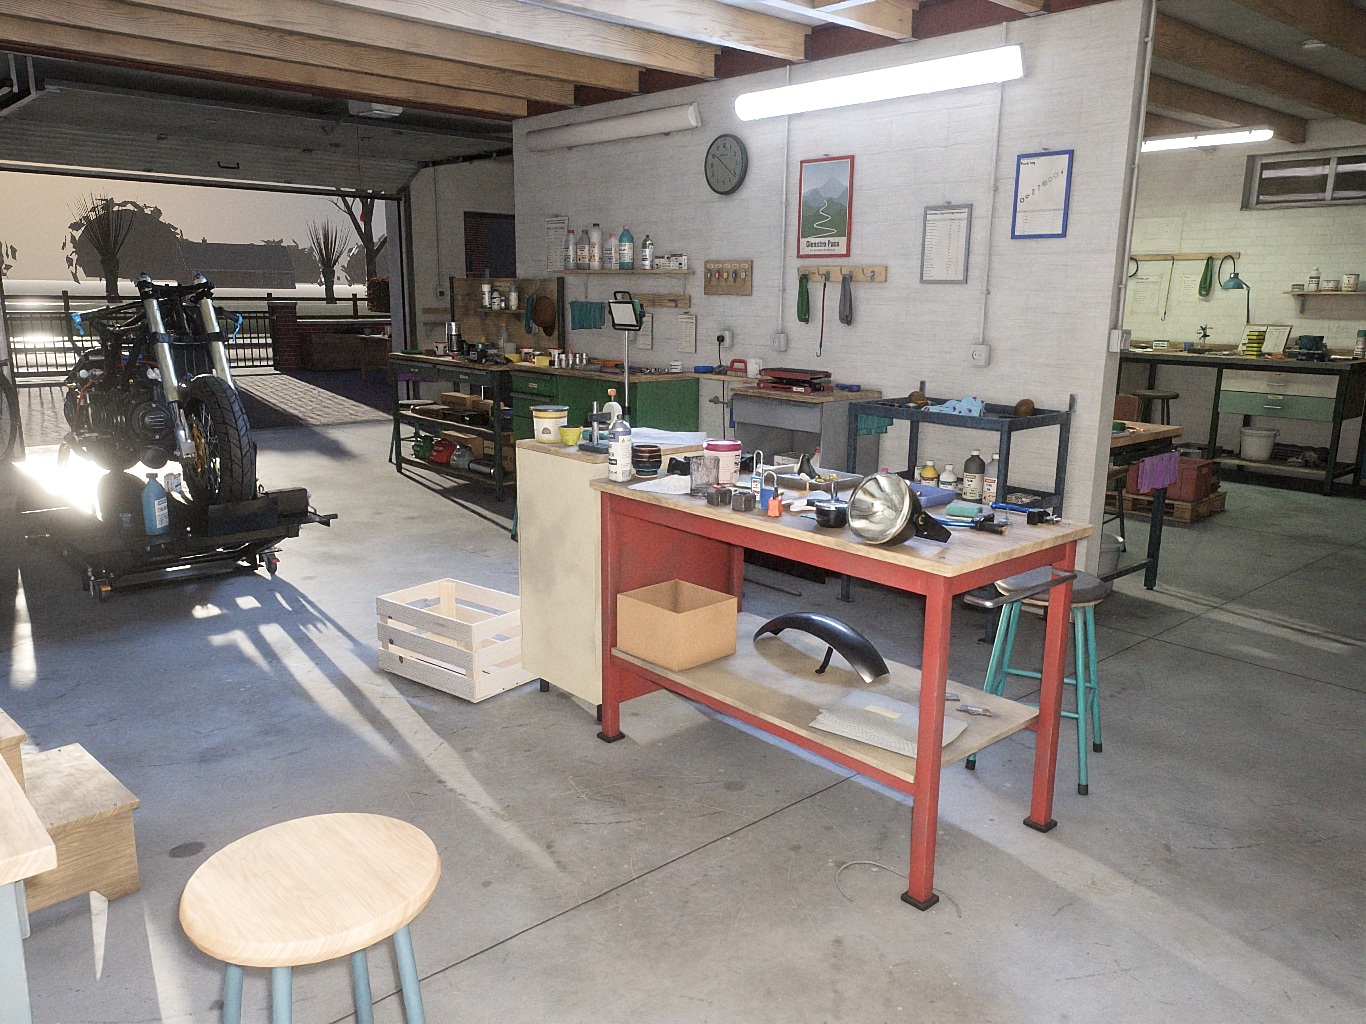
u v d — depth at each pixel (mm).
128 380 4364
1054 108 4107
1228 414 8157
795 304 5238
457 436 7492
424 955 2145
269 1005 1996
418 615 3515
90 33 5043
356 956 1474
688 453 3301
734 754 3076
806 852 2549
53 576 4830
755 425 5156
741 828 2657
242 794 2806
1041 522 2524
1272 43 5202
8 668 3694
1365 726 3352
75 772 2448
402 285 9940
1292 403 7200
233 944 1181
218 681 3591
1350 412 7256
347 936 1200
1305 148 7534
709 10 4484
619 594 3035
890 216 4744
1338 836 2672
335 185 9274
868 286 4887
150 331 4180
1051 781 2658
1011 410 4373
